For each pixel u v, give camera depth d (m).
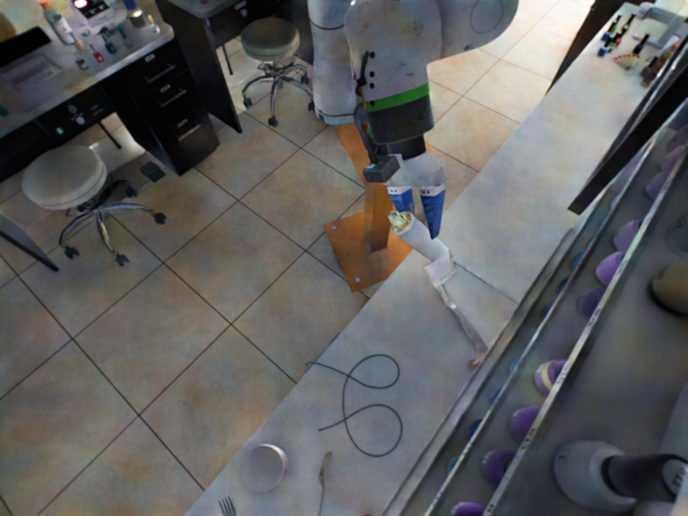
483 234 1.070
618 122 1.280
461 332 0.933
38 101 1.471
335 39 0.933
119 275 1.954
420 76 0.531
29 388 1.685
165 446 1.568
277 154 2.349
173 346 1.770
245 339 1.782
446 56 0.539
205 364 1.728
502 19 0.495
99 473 1.522
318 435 0.825
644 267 0.275
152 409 1.637
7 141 1.444
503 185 1.155
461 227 1.082
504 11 0.488
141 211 2.150
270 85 2.668
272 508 0.762
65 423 1.614
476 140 2.387
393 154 0.600
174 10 1.903
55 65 1.577
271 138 2.417
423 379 0.880
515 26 2.978
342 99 1.121
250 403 1.644
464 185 2.213
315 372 0.890
